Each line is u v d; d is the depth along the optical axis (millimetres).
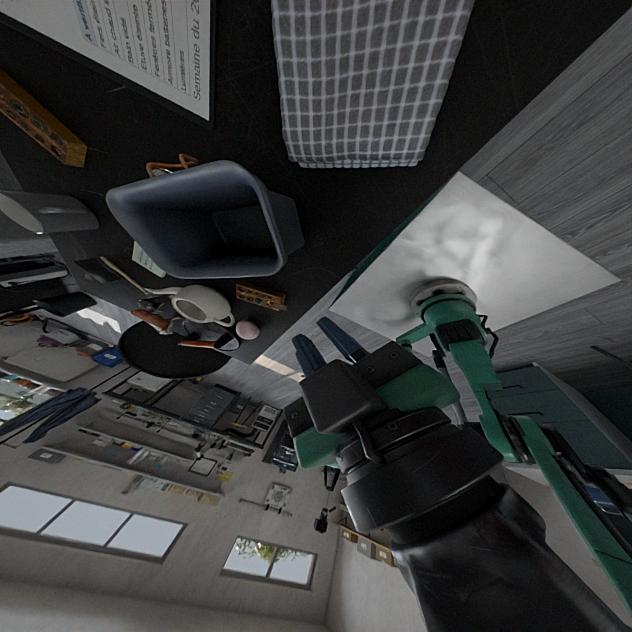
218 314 454
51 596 1763
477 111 183
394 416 67
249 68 197
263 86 204
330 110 167
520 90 169
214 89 213
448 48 131
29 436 2208
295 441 83
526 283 417
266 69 195
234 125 233
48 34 211
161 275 468
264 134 232
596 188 623
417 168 223
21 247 1142
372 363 88
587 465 173
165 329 577
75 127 276
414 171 225
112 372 3150
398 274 472
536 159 608
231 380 2990
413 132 165
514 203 697
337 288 1173
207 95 217
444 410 2037
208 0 171
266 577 2592
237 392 3379
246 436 3193
